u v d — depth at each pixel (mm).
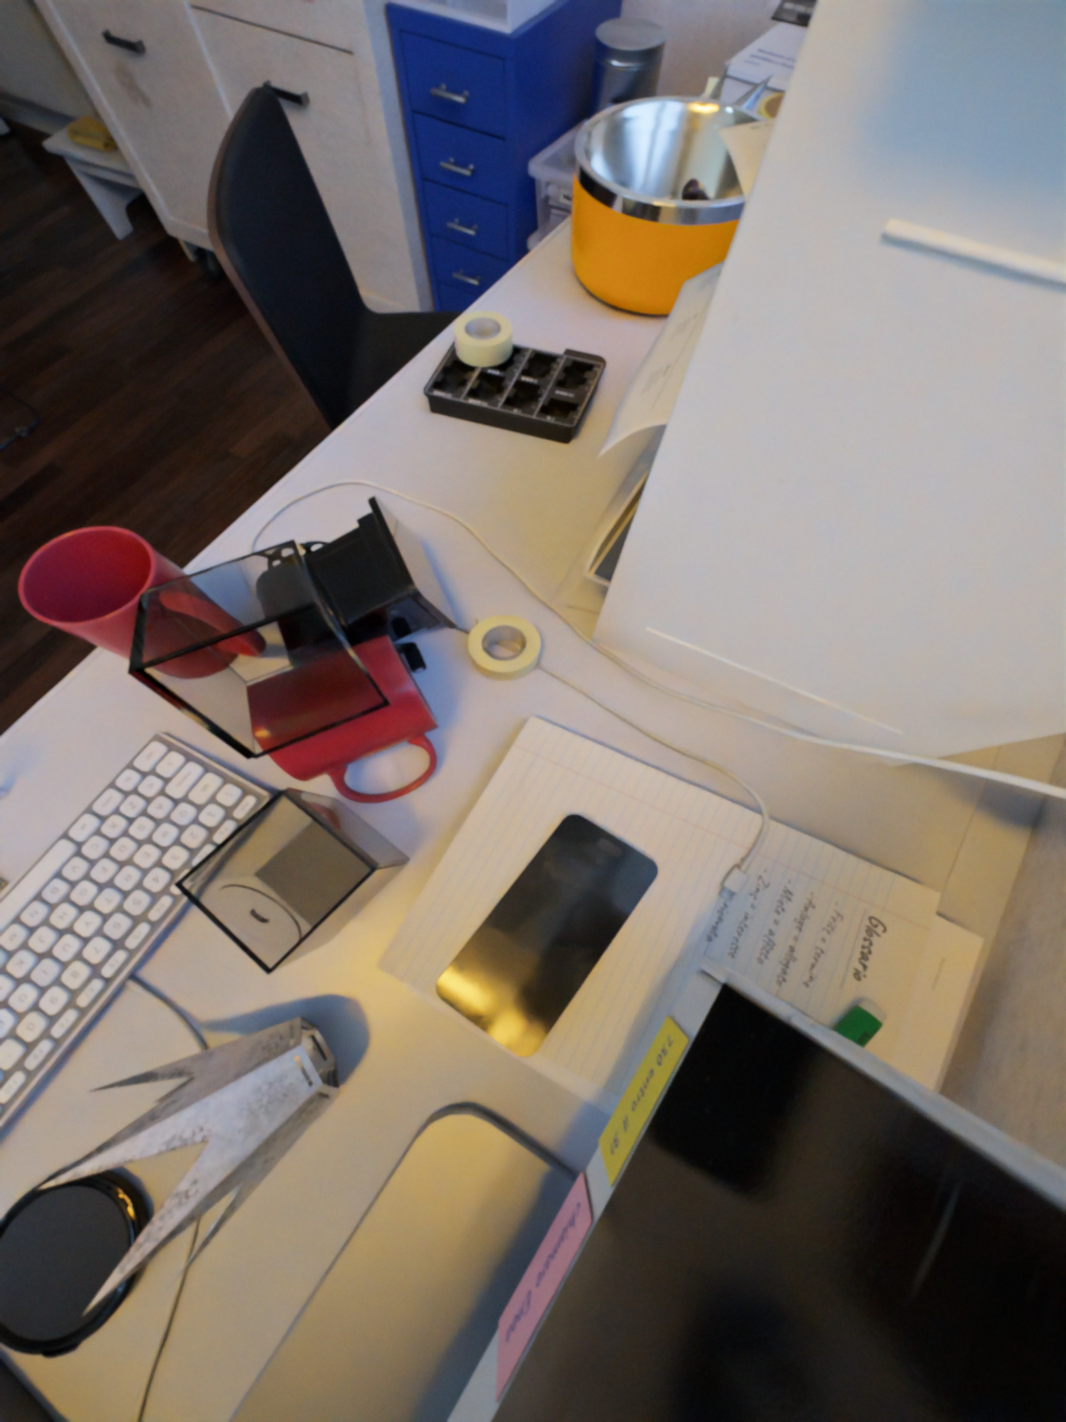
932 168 101
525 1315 185
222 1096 227
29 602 277
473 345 423
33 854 323
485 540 404
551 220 1083
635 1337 135
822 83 97
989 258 108
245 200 621
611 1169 195
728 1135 152
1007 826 330
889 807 334
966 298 116
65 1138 273
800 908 294
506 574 394
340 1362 238
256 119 642
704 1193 146
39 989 288
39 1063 273
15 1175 268
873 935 289
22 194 1810
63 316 1596
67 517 1335
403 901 314
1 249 1706
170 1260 257
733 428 171
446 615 330
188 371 1516
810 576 216
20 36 1540
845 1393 88
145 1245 195
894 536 180
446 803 334
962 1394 76
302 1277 254
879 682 263
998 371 125
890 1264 94
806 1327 100
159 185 1389
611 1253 165
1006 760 344
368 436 441
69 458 1402
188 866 309
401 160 1046
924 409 140
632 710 356
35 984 289
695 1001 221
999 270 109
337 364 833
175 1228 201
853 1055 132
